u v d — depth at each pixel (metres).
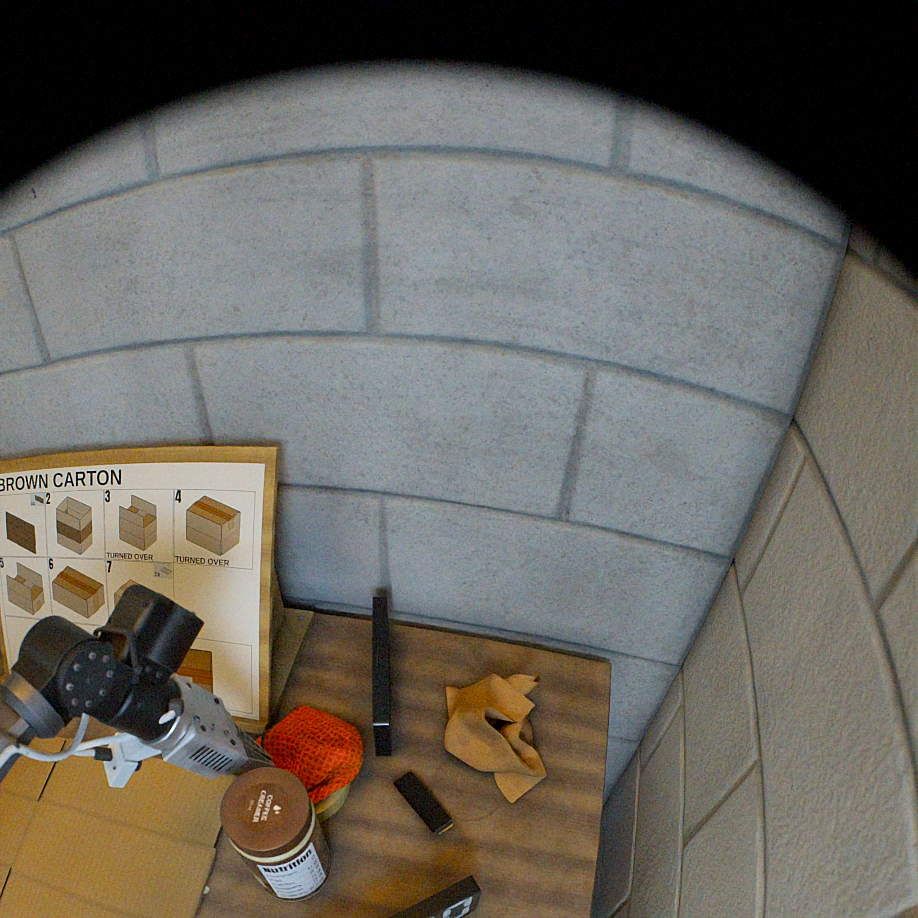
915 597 0.273
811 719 0.410
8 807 0.696
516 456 0.589
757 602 0.547
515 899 0.651
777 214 0.275
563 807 0.702
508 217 0.362
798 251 0.298
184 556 0.654
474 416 0.558
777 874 0.425
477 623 0.830
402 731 0.752
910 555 0.279
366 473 0.650
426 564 0.756
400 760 0.733
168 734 0.494
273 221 0.390
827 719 0.384
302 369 0.540
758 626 0.540
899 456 0.276
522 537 0.684
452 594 0.793
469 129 0.288
